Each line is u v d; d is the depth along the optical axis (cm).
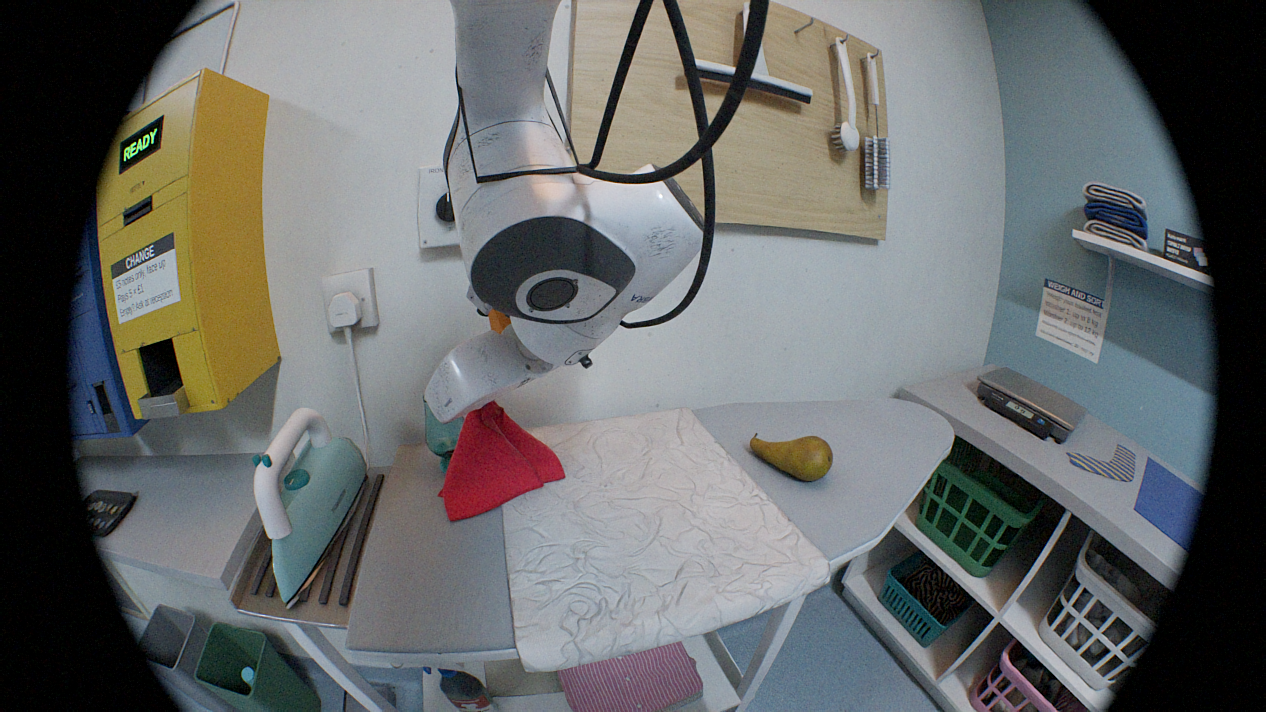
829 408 72.3
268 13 24.1
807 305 77.1
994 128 80.1
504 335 38.3
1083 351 70.2
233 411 47.2
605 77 48.9
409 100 43.5
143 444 36.4
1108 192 42.4
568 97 51.1
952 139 75.6
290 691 51.2
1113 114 35.0
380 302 53.0
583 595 34.7
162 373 28.3
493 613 31.7
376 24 35.5
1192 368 27.0
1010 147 81.7
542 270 22.0
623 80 15.2
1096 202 47.9
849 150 60.2
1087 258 63.7
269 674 46.5
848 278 78.3
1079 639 33.0
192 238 23.5
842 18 56.0
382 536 38.8
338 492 41.4
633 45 13.2
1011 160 83.3
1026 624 49.5
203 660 33.9
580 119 50.5
